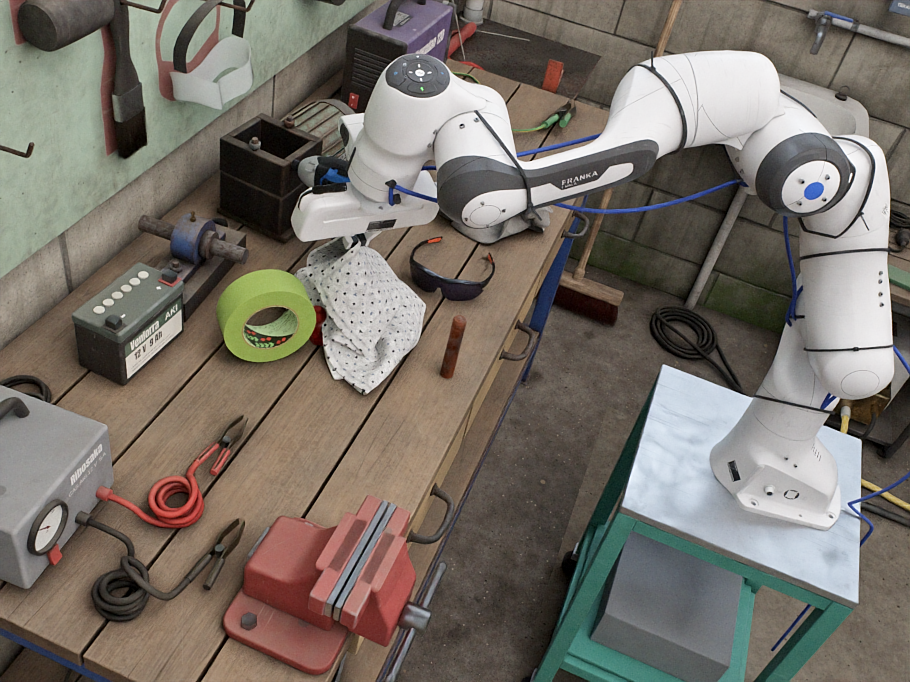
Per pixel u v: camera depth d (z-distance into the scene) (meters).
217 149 1.598
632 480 1.464
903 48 2.354
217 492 1.101
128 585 0.981
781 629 2.115
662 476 1.482
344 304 1.265
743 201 2.713
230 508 1.087
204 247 1.319
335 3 1.604
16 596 0.958
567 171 1.007
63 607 0.957
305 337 1.278
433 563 1.875
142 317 1.171
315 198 1.116
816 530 1.453
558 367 2.674
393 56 1.725
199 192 1.557
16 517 0.897
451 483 2.016
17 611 0.945
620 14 2.565
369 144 1.052
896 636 2.157
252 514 1.086
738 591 1.777
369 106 1.024
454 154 1.014
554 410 2.535
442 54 1.942
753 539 1.416
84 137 1.164
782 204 1.056
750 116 1.041
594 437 2.484
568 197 1.046
